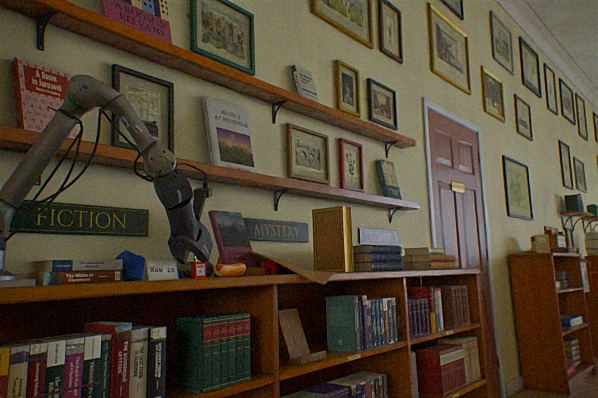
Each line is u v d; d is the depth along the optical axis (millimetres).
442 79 3742
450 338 2770
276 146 2208
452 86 3878
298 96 2210
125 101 1198
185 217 1263
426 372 2472
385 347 2032
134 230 1612
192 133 1851
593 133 8078
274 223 2127
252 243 2025
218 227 1682
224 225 1708
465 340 2701
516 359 4240
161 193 1197
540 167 5550
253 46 2135
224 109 1951
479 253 3953
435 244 3308
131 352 1200
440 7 3850
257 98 2141
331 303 1991
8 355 1004
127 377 1179
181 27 1872
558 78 6640
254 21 2190
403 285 2204
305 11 2493
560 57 6576
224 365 1400
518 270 4312
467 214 3843
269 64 2235
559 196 6032
